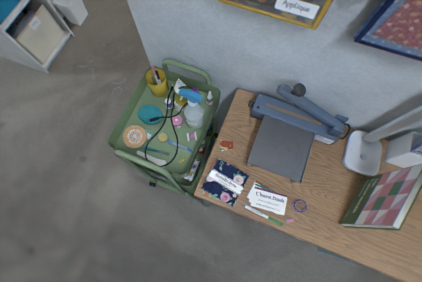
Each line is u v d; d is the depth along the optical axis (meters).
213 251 1.518
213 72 1.007
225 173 0.869
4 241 1.551
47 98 1.861
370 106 0.825
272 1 0.548
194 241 1.537
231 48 0.831
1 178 1.675
